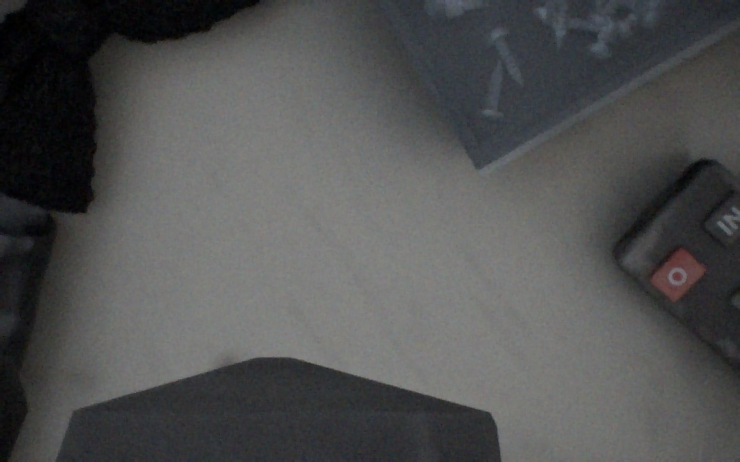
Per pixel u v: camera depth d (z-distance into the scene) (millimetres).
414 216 323
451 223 322
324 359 337
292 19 313
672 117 306
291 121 320
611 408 329
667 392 326
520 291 324
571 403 331
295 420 59
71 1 296
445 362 333
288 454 57
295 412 59
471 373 332
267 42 315
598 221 316
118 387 349
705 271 296
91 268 340
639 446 331
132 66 322
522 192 317
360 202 324
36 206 334
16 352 327
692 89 303
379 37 311
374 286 329
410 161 319
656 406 328
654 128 307
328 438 58
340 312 333
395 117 316
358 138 319
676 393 326
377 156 320
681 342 322
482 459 56
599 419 331
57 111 307
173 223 333
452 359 332
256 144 323
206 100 322
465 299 327
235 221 330
